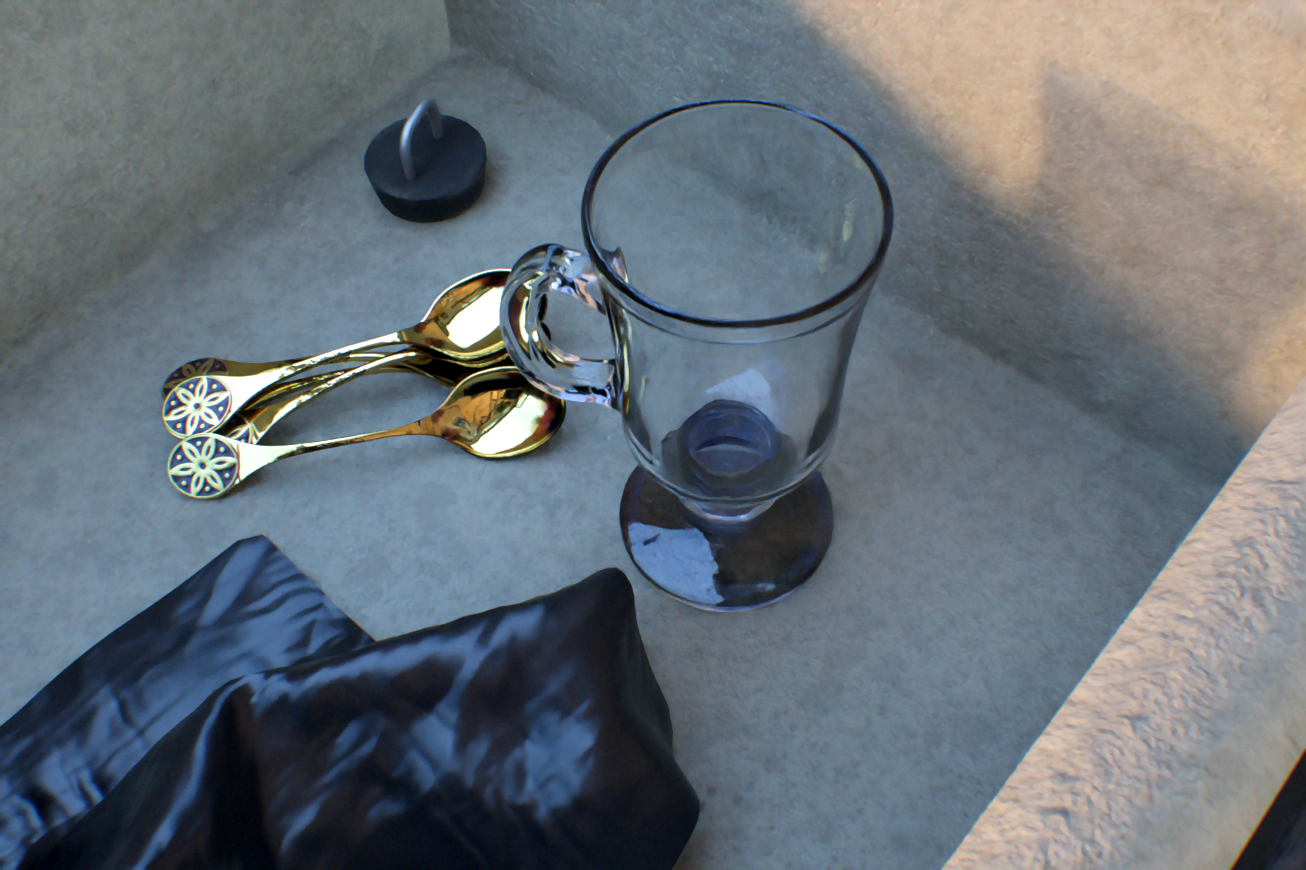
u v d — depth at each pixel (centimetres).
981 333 48.5
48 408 49.0
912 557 44.8
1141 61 36.7
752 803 40.2
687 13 47.9
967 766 40.7
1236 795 22.3
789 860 39.3
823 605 43.9
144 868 32.8
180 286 52.1
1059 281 44.2
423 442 47.8
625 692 37.6
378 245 53.1
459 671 36.8
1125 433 46.8
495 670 36.7
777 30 45.4
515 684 36.7
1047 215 42.7
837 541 45.2
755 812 40.1
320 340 50.5
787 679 42.4
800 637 43.2
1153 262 41.0
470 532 45.7
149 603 44.4
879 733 41.4
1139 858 21.2
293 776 37.0
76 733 41.3
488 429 47.5
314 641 43.2
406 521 46.0
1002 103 40.9
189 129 51.0
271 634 43.3
